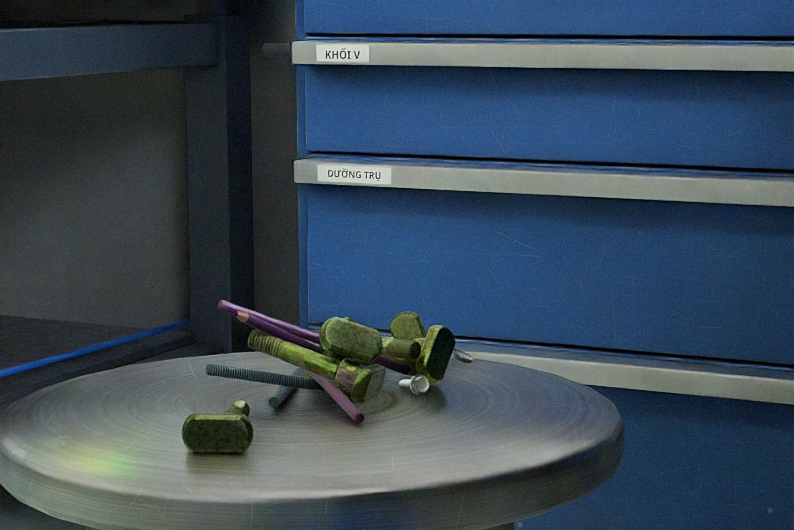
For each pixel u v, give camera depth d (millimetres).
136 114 2879
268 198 2792
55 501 838
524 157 1921
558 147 1902
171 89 2844
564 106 1893
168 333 2693
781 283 1816
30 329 2731
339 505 795
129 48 2410
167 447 851
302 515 795
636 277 1883
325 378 941
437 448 846
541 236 1924
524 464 837
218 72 2608
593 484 873
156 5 2835
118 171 2909
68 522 2484
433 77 1955
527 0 1896
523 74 1909
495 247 1950
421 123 1969
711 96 1822
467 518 815
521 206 1930
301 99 2052
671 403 1884
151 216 2892
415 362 984
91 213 2943
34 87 2960
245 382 993
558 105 1896
